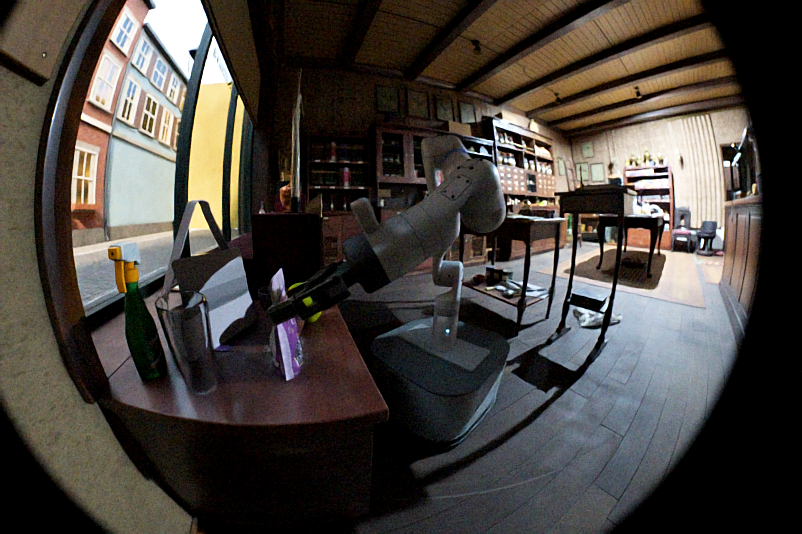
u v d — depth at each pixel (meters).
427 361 0.675
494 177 0.262
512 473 0.317
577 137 4.296
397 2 1.695
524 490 0.238
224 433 0.183
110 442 0.102
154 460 0.149
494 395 0.638
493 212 0.275
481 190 0.263
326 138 2.816
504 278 1.589
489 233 1.454
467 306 1.740
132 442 0.141
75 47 0.096
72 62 0.102
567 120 3.573
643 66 1.168
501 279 1.654
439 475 0.393
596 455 0.210
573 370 0.678
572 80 2.306
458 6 1.627
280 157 2.721
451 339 0.718
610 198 0.690
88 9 0.088
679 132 1.448
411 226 0.268
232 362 0.321
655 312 0.722
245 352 0.359
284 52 2.480
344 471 0.240
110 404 0.133
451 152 0.441
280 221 0.644
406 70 3.031
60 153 0.125
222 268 0.411
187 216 0.352
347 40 2.359
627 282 1.383
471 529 0.174
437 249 0.274
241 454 0.197
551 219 1.160
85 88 0.147
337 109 2.896
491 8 1.537
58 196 0.130
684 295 0.626
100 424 0.106
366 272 0.257
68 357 0.103
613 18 0.870
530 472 0.292
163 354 0.265
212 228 0.423
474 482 0.333
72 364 0.104
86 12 0.088
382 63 2.876
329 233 2.583
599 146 3.681
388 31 2.176
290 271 0.653
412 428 0.563
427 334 0.846
